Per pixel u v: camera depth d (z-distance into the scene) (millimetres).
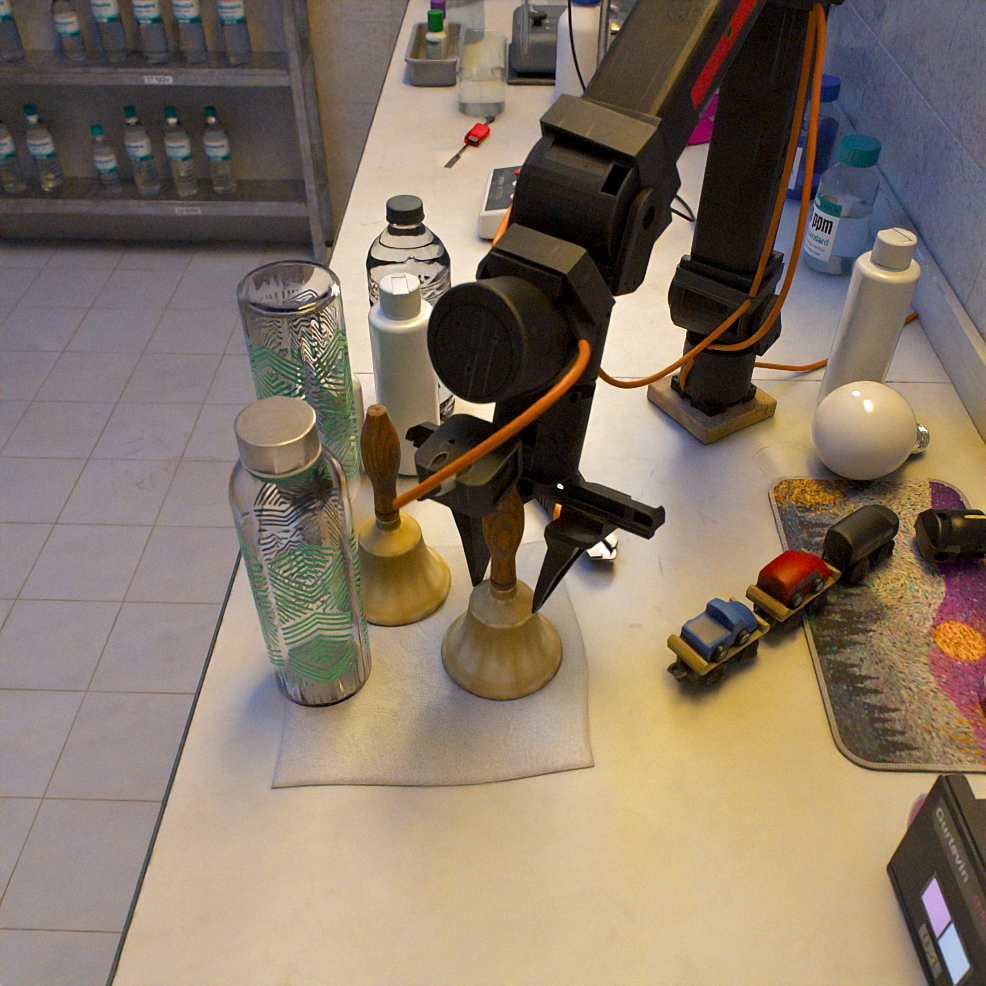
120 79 2424
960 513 712
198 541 1980
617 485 795
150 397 2339
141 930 529
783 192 659
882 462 752
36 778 1582
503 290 481
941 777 488
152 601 1862
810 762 605
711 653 624
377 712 632
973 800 478
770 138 663
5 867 1471
